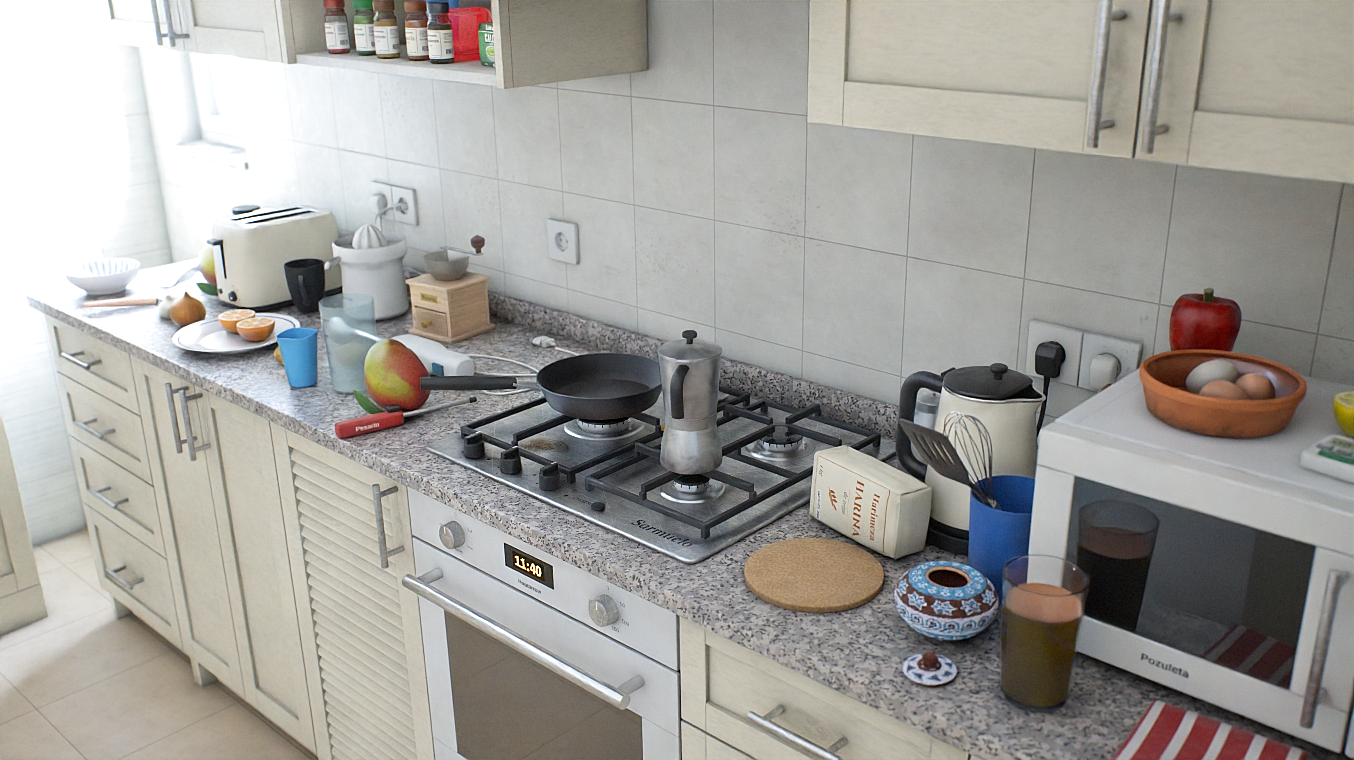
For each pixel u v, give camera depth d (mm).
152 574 2914
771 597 1511
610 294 2406
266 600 2501
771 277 2110
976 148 1777
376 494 1972
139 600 3022
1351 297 1487
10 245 3378
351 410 2150
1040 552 1378
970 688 1342
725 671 1575
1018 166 1740
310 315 2686
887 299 1956
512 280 2607
